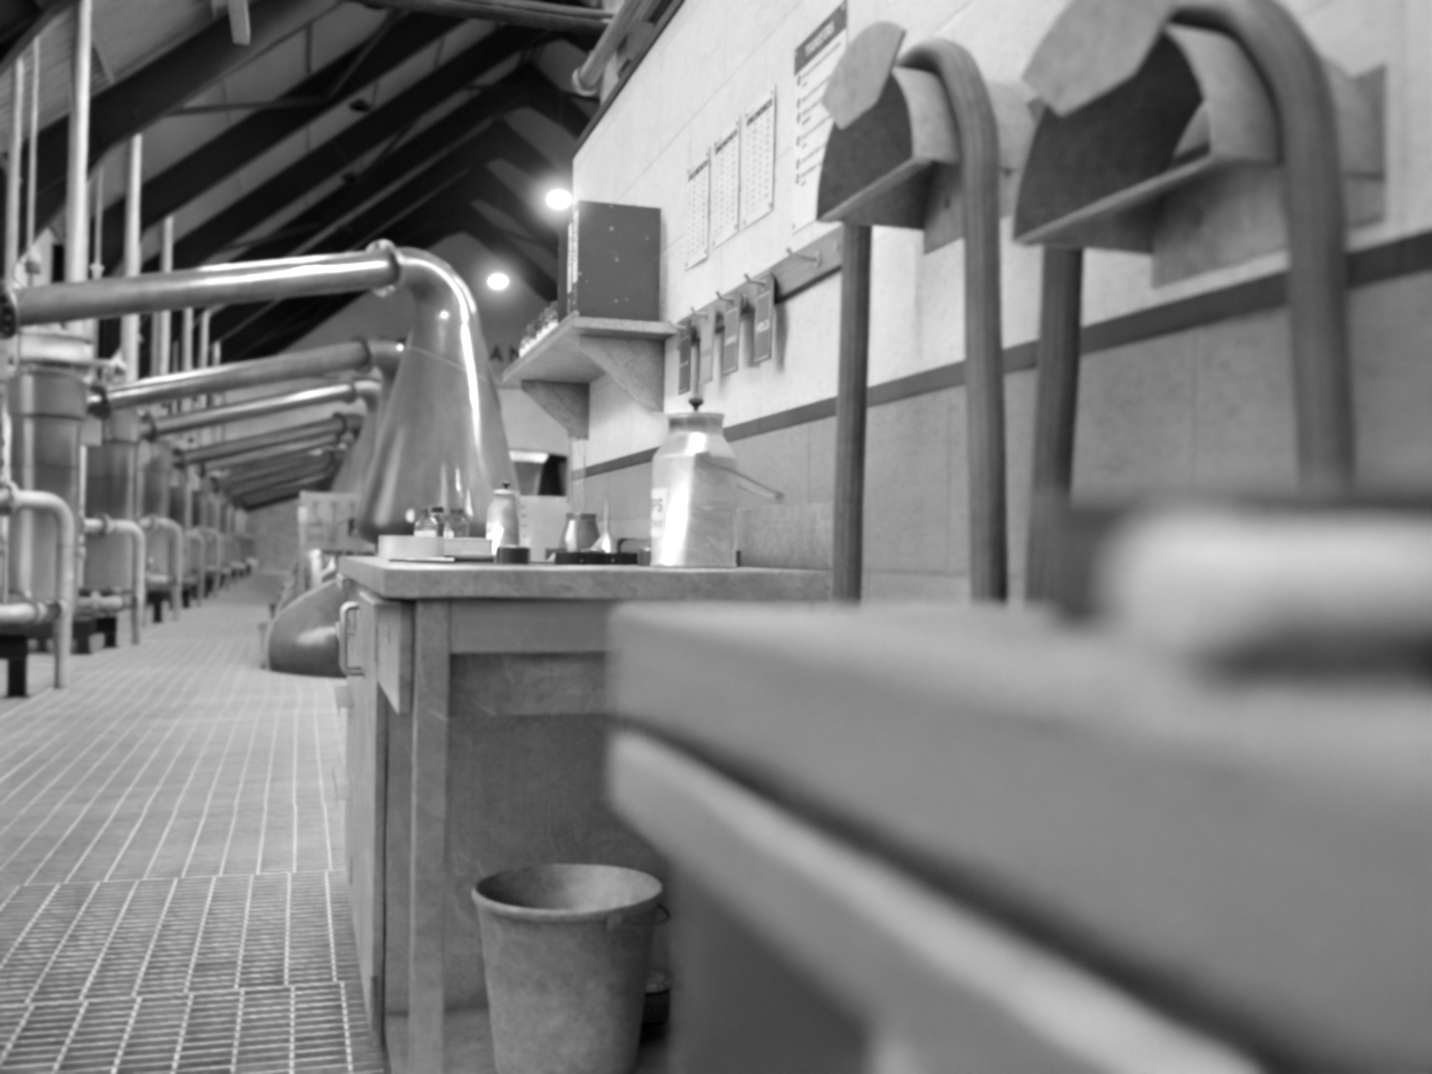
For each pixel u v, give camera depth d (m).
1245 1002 0.170
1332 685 0.220
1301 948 0.160
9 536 10.838
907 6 1.685
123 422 14.660
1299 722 0.168
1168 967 0.186
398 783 2.122
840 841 0.313
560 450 40.935
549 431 40.832
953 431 1.548
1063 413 1.170
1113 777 0.199
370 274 9.688
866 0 1.810
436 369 10.099
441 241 39.950
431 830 1.635
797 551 1.962
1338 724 0.166
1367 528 0.296
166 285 8.356
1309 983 0.159
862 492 1.622
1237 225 1.073
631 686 0.487
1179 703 0.190
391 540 2.616
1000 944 0.230
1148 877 0.190
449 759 2.146
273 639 9.656
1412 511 0.285
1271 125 0.901
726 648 0.380
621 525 3.039
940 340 1.584
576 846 2.210
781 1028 0.401
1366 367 0.944
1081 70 1.031
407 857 2.126
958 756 0.245
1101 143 1.129
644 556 1.982
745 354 2.282
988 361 1.293
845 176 1.578
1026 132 1.371
